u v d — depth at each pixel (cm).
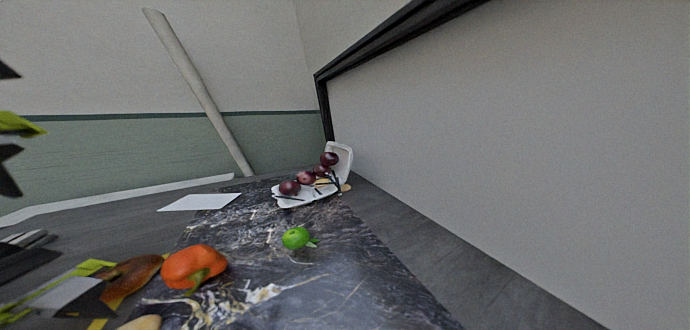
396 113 38.1
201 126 87.6
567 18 15.0
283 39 86.2
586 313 21.4
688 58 11.5
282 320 21.7
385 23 27.6
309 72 97.4
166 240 36.4
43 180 70.5
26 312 17.5
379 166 53.5
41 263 16.6
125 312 23.1
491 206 27.0
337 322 21.4
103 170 77.8
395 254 31.4
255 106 95.1
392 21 26.3
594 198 17.4
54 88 60.9
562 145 18.0
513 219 24.9
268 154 113.0
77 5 55.4
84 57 60.8
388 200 50.3
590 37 14.3
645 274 16.3
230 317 22.2
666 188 13.8
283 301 23.9
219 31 73.9
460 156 28.5
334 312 22.4
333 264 29.5
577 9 14.4
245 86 88.3
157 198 55.3
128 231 39.6
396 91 35.7
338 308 22.9
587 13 14.1
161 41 62.1
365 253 31.7
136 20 62.2
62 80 60.9
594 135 16.0
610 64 14.0
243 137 100.1
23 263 15.9
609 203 16.7
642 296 17.0
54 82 60.3
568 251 20.7
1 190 13.9
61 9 54.4
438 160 32.7
